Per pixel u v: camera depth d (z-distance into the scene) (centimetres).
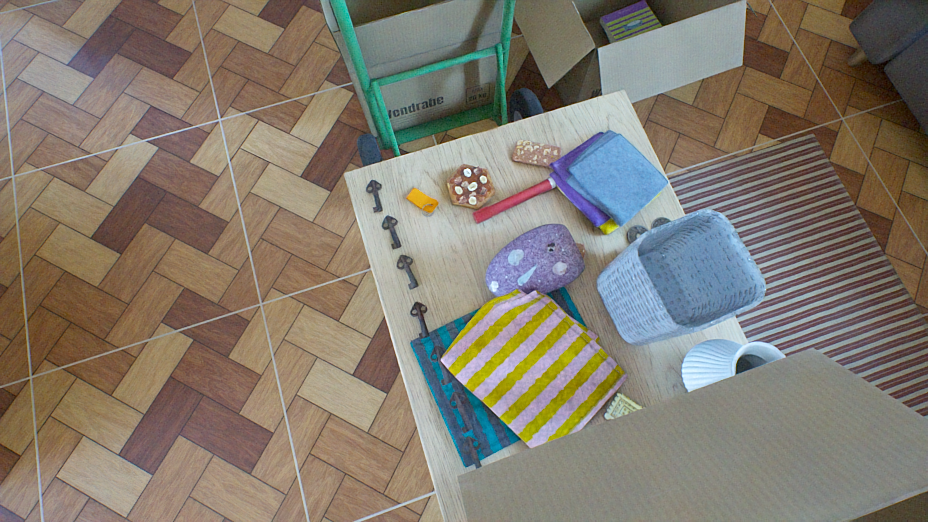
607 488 41.3
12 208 131.8
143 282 126.3
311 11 149.9
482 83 129.8
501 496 43.1
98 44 146.3
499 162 75.5
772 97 142.0
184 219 131.1
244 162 135.8
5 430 116.3
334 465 114.3
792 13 150.2
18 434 116.1
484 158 75.6
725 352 58.0
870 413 41.6
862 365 120.6
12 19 148.5
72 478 113.5
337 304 124.8
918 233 130.6
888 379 119.7
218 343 122.0
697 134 138.6
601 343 67.8
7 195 132.8
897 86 130.8
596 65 118.3
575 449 45.5
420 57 112.2
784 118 140.1
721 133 138.7
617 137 74.5
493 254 71.4
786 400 44.8
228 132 138.4
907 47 128.7
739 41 119.4
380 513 111.5
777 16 149.8
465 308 69.1
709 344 61.0
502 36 106.9
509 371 65.5
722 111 140.7
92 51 145.6
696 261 71.2
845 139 138.3
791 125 139.5
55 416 117.2
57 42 146.4
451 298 69.5
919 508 43.3
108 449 115.2
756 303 124.7
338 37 95.3
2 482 113.2
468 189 72.9
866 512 35.7
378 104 110.2
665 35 113.8
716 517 37.0
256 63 144.7
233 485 113.1
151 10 149.7
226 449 115.2
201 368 120.3
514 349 66.3
